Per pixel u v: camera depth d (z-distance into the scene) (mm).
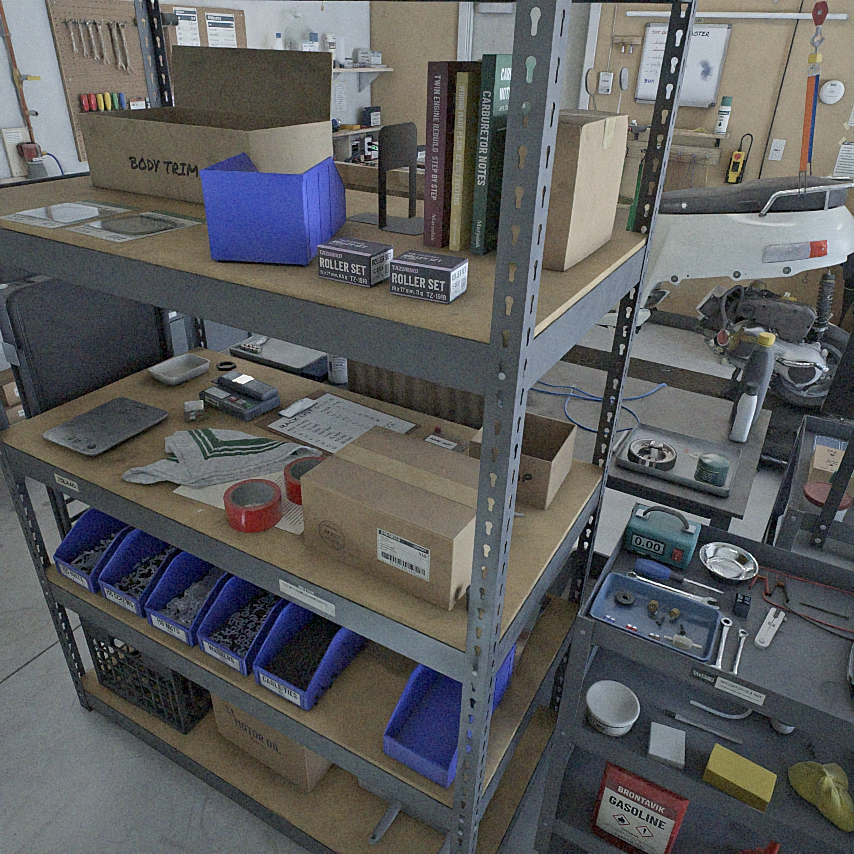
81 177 1510
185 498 1316
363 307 843
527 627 1572
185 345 3474
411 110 5053
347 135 4750
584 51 4332
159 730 1769
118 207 1258
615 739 1315
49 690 1983
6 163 3023
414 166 1223
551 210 956
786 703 1032
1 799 1699
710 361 4259
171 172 1313
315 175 972
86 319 1678
